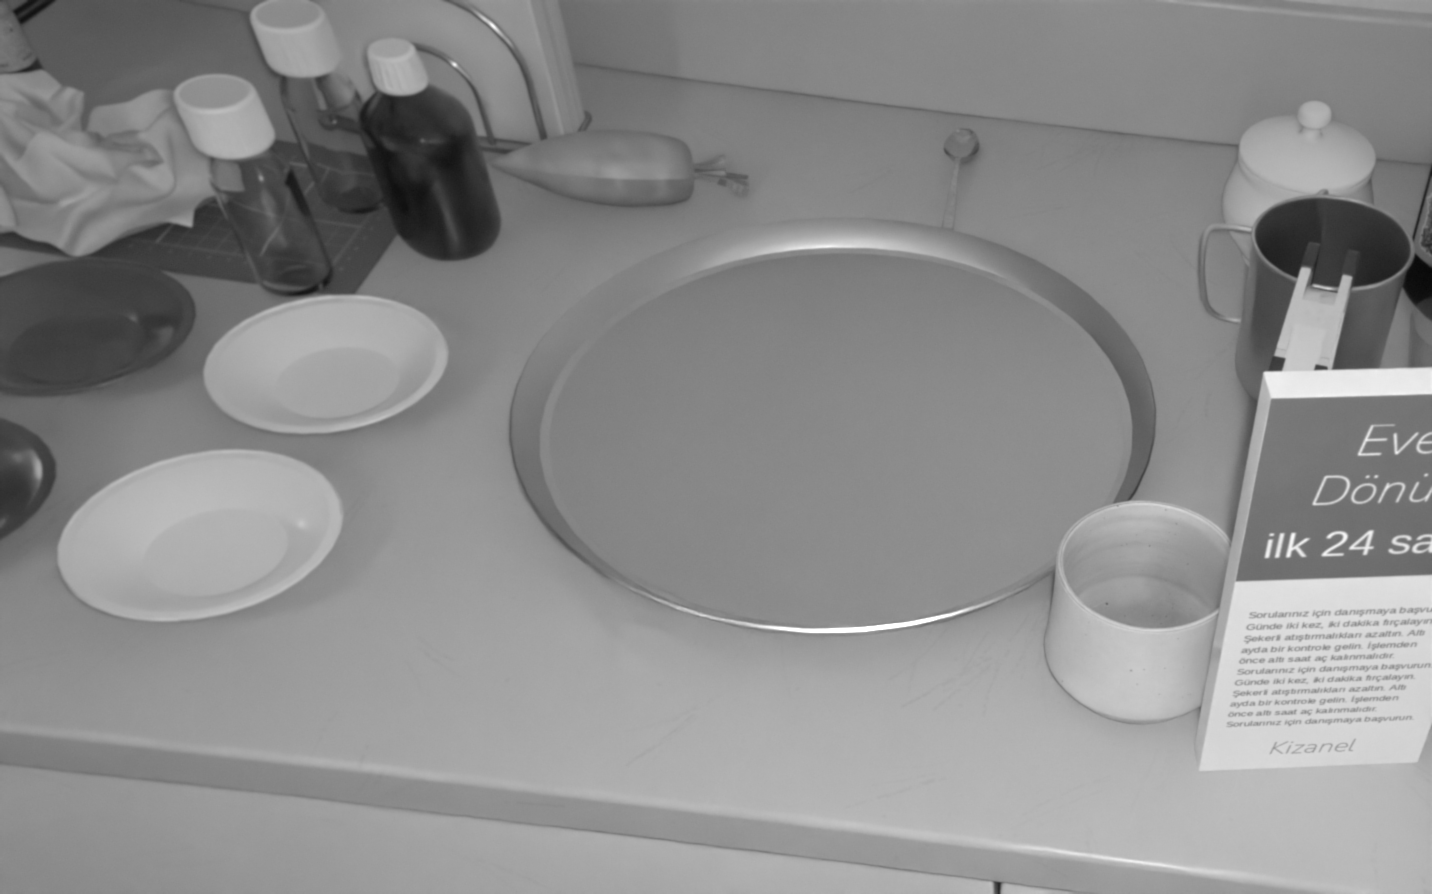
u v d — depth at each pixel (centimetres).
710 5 97.3
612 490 75.6
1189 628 62.7
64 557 68.9
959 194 94.8
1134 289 89.4
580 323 82.8
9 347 79.4
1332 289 75.0
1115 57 96.3
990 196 94.8
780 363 82.7
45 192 86.0
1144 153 98.9
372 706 66.5
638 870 70.1
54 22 99.7
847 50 98.2
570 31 99.9
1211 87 97.0
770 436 78.8
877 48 97.9
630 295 85.1
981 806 64.6
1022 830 63.9
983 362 83.8
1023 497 76.9
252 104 76.9
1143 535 68.9
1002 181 96.0
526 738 65.8
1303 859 63.7
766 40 98.4
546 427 78.2
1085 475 78.2
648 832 65.6
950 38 96.7
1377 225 80.2
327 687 67.0
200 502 72.9
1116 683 65.0
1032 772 65.9
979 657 70.1
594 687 67.8
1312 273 73.5
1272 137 86.7
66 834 73.0
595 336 83.2
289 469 73.3
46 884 76.9
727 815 64.0
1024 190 95.4
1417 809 65.7
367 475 75.7
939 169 96.4
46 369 78.6
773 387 81.4
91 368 78.9
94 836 72.9
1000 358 84.1
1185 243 92.6
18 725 65.1
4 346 79.2
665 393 80.6
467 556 72.6
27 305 80.8
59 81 95.7
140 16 101.1
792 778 65.1
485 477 76.1
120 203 86.1
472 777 64.4
